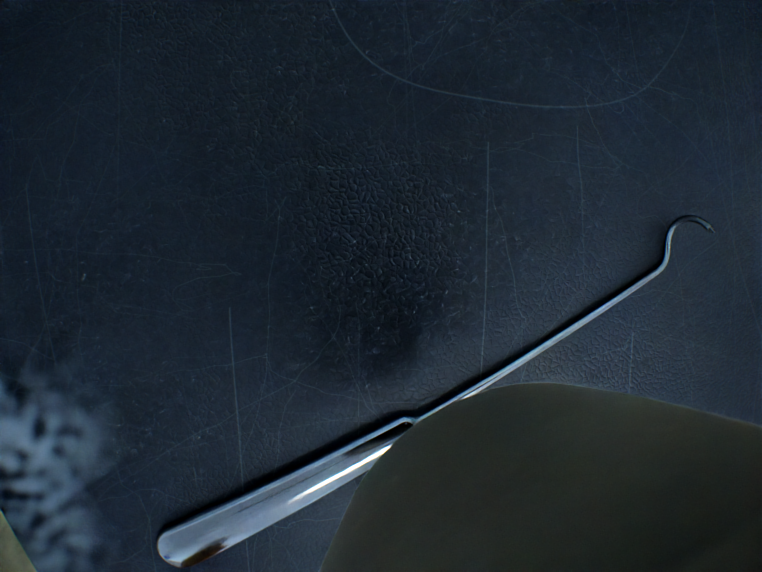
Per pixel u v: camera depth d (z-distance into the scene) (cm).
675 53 17.3
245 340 17.2
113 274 16.4
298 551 18.4
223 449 17.6
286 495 17.5
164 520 17.7
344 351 17.6
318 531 18.4
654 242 18.3
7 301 16.0
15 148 15.3
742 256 18.8
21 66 14.8
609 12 16.8
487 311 17.9
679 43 17.2
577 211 17.8
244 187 16.5
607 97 17.3
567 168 17.5
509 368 18.0
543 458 5.3
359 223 17.0
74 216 15.9
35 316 16.2
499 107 16.9
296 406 17.7
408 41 16.3
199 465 17.6
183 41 15.5
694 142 17.9
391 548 5.2
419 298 17.6
